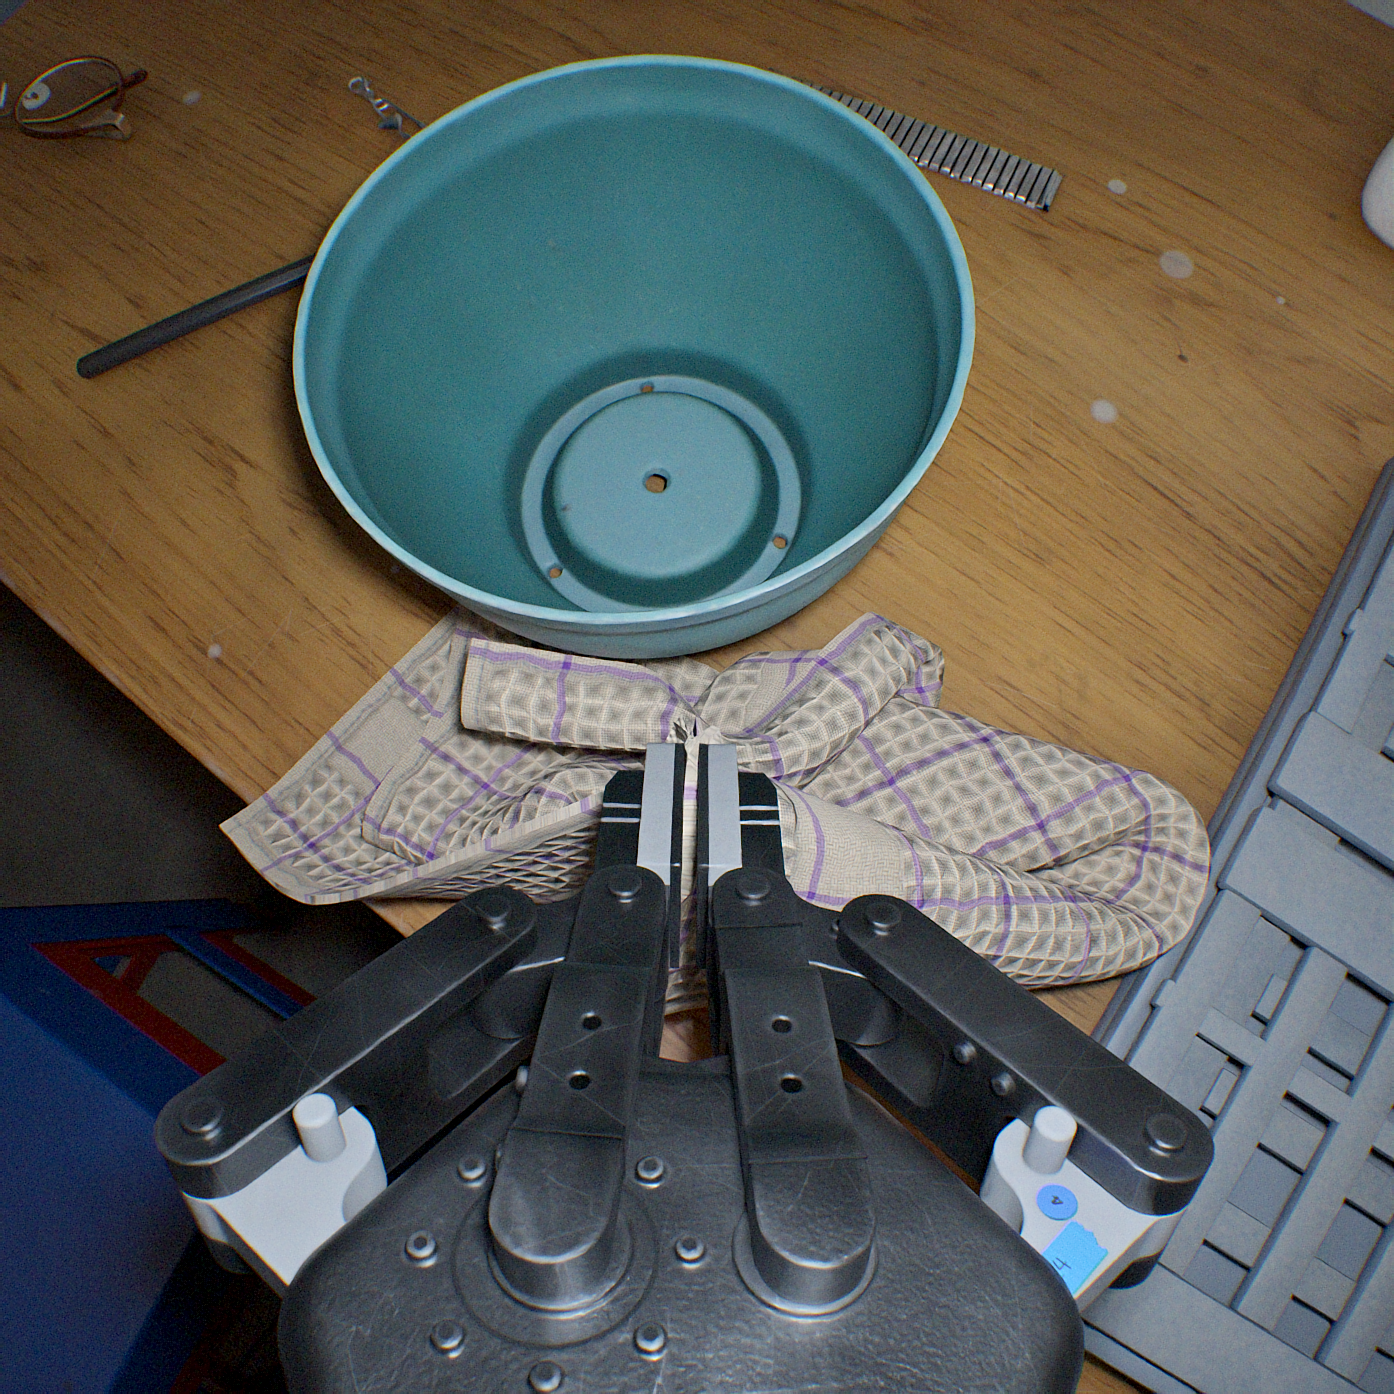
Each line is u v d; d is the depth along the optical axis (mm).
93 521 350
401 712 323
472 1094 146
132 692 332
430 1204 107
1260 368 345
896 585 329
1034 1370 92
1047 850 272
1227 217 363
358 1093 125
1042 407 344
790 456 337
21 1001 554
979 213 367
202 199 387
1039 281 358
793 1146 105
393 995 132
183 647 335
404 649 331
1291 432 338
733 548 318
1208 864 272
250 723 327
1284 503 331
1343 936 256
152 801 1107
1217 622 321
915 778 278
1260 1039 252
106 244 384
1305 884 260
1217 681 316
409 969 136
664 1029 297
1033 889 250
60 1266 504
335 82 400
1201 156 372
